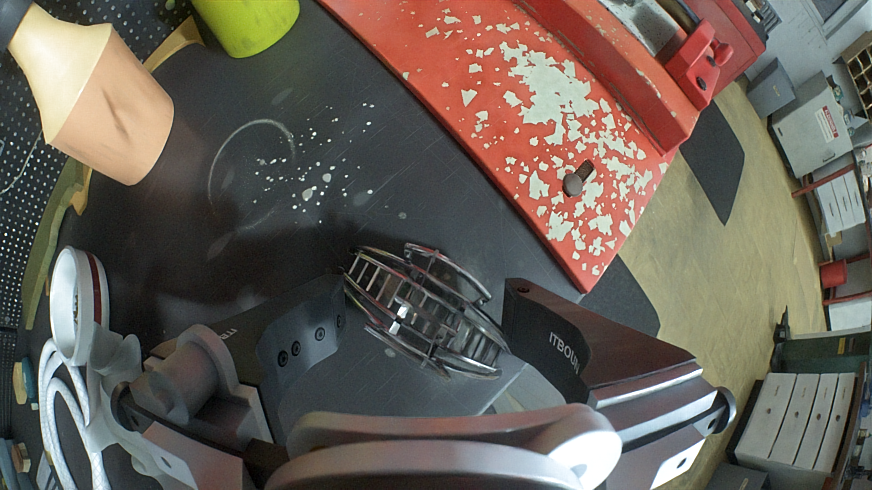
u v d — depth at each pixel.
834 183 0.850
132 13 0.128
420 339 0.154
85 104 0.073
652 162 0.183
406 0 0.195
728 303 1.095
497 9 0.200
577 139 0.179
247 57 0.184
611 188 0.174
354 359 0.149
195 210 0.156
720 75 0.570
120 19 0.116
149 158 0.150
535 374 0.239
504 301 0.132
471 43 0.189
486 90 0.180
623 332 0.080
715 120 1.362
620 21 0.171
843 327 0.890
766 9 0.999
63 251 0.098
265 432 0.052
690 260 1.118
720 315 1.076
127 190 0.152
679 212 1.165
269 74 0.181
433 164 0.175
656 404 0.050
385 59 0.181
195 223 0.154
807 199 1.462
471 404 0.148
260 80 0.180
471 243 0.167
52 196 0.118
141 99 0.123
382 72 0.187
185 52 0.184
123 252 0.142
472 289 0.162
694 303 1.075
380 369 0.149
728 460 0.899
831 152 0.839
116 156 0.118
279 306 0.091
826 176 0.936
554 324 0.097
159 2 0.146
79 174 0.135
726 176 1.265
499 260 0.166
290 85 0.180
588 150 0.178
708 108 1.377
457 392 0.149
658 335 1.029
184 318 0.141
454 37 0.189
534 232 0.171
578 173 0.176
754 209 1.263
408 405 0.146
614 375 0.060
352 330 0.152
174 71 0.178
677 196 1.183
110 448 0.101
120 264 0.140
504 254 0.167
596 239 0.165
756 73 1.513
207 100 0.174
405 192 0.170
